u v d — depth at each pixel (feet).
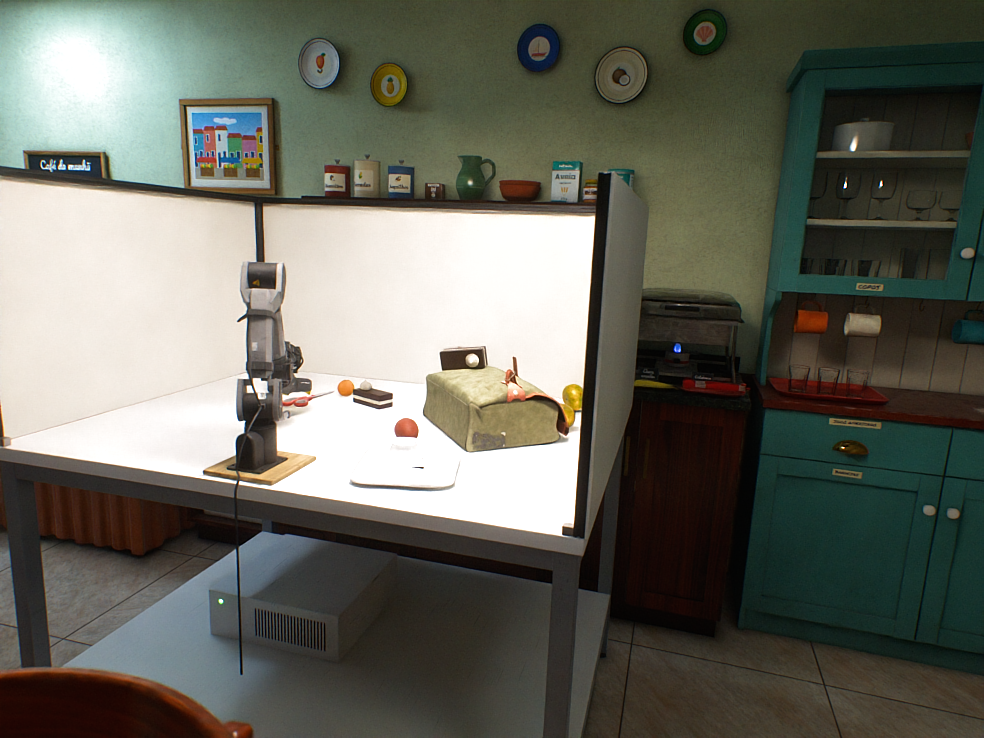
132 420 5.581
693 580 7.384
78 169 10.927
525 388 5.256
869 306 7.320
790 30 7.768
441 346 7.222
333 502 4.113
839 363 8.142
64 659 6.860
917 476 6.934
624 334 4.863
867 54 6.540
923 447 6.867
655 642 7.501
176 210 6.363
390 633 6.180
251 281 4.577
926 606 7.145
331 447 5.078
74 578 8.397
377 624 6.313
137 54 10.290
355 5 9.177
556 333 6.832
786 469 7.289
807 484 7.280
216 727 2.106
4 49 10.969
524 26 8.594
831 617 7.447
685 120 8.254
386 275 7.251
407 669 5.683
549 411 5.304
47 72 10.818
